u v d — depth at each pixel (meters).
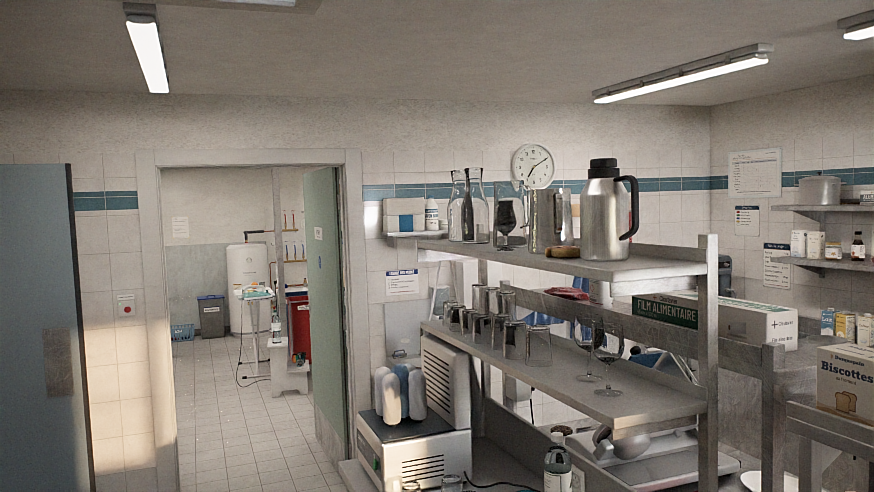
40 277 2.941
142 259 3.510
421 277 4.098
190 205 9.110
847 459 3.234
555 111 4.367
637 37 2.604
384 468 2.008
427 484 2.062
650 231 4.703
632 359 2.347
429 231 3.928
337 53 2.708
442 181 4.109
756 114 4.434
